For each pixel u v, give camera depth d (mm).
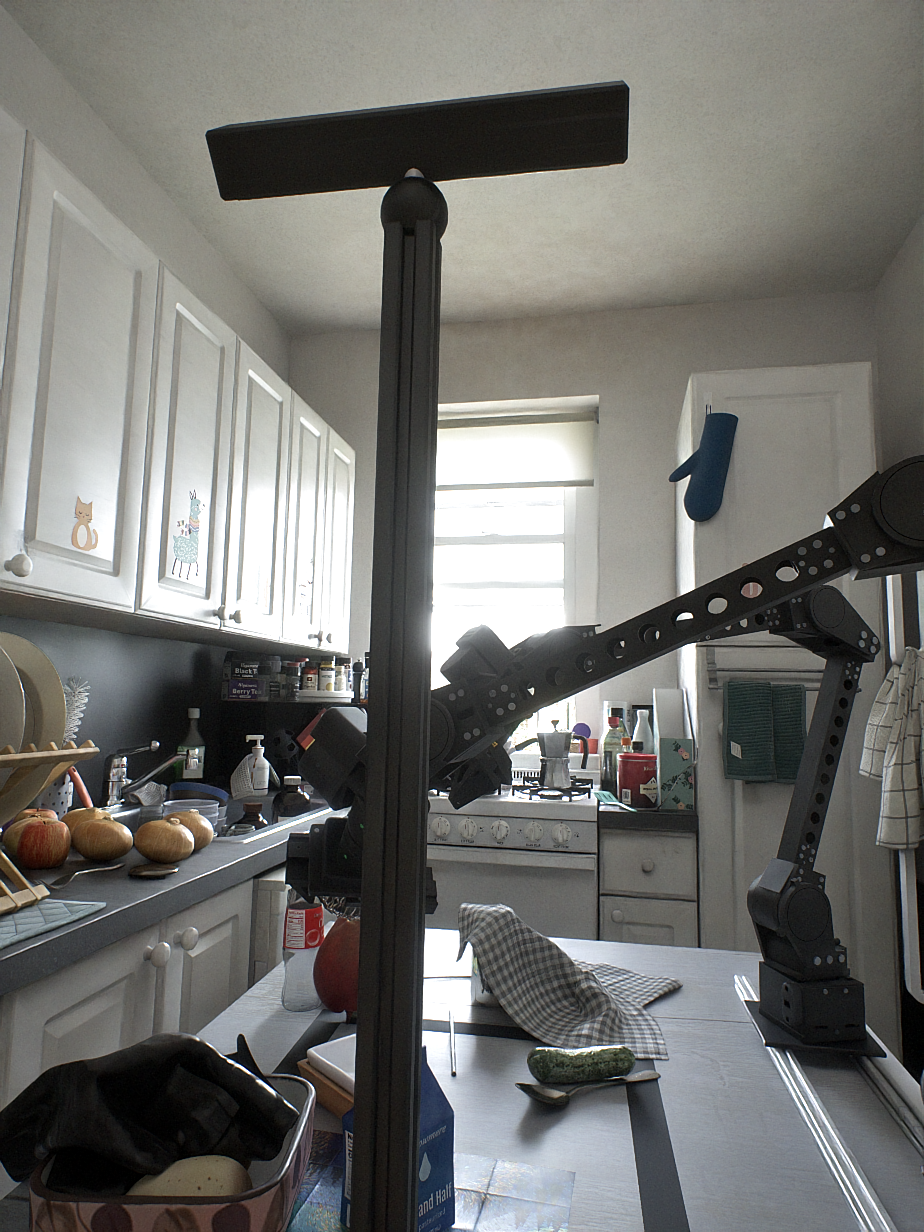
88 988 953
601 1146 762
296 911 1088
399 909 272
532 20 1635
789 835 1029
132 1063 628
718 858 1965
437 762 618
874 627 1958
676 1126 801
